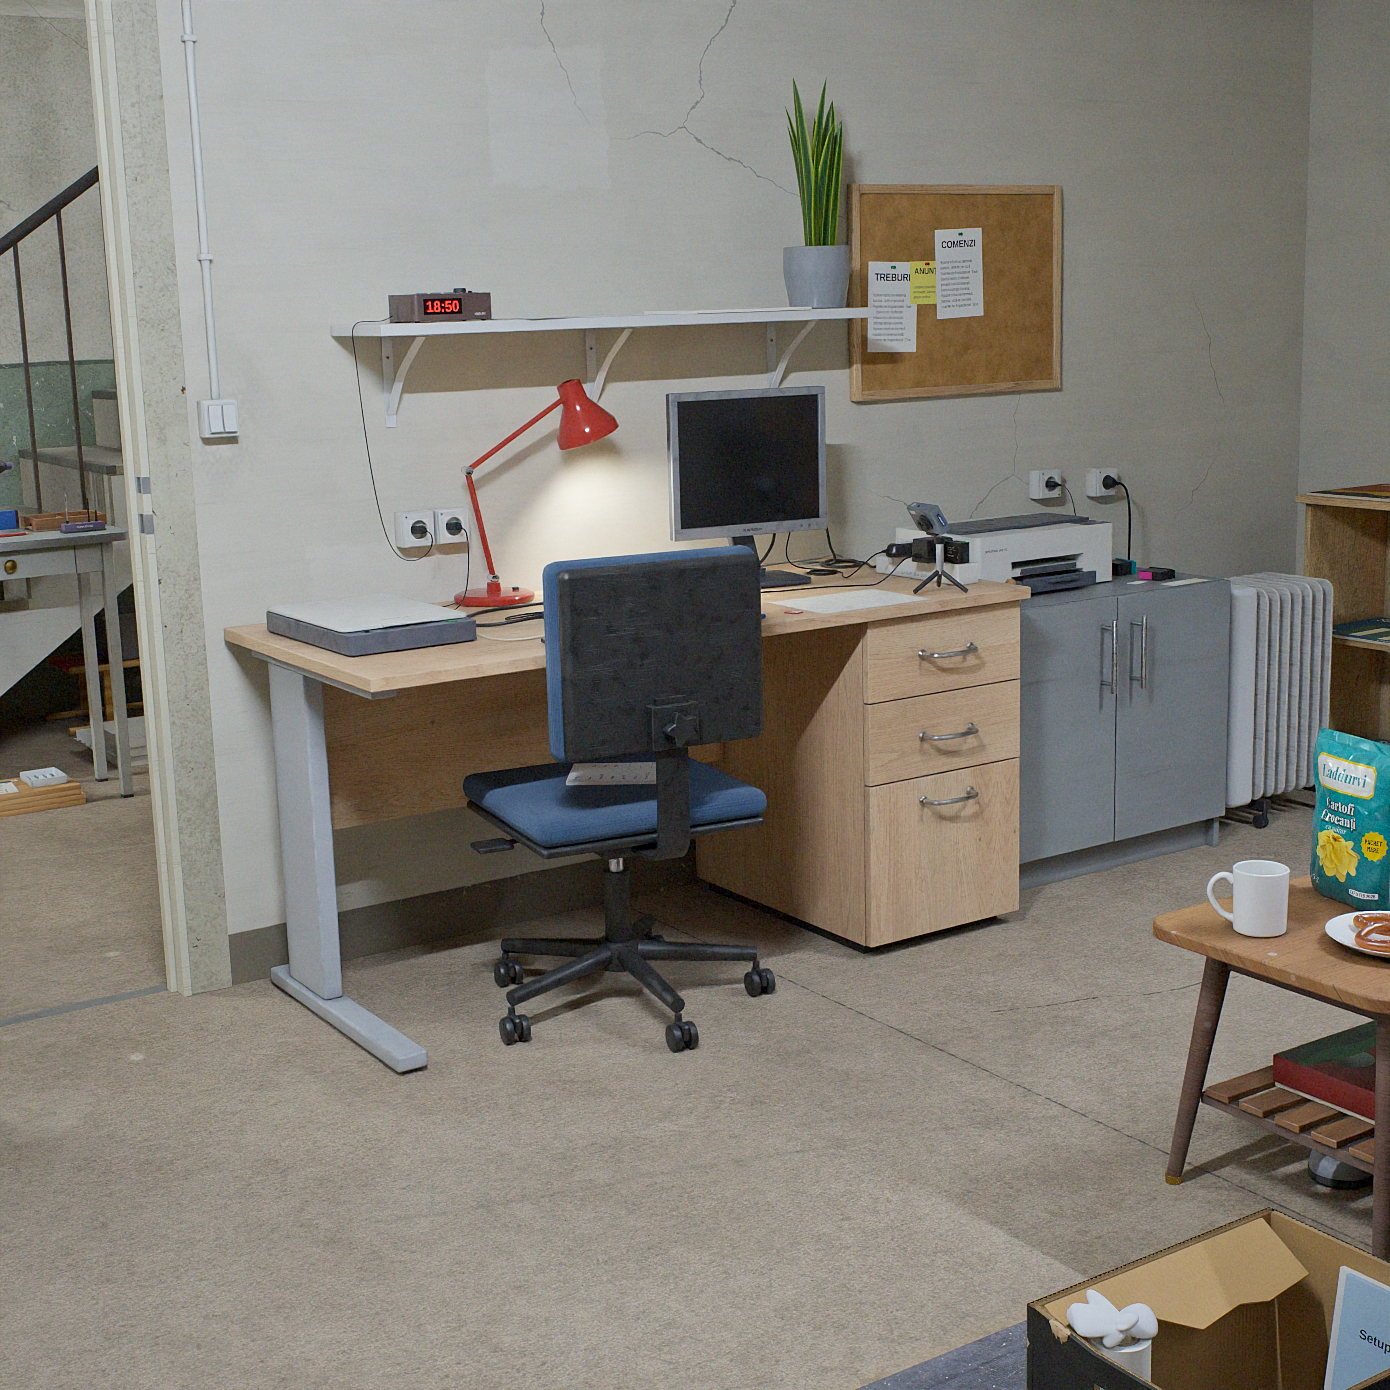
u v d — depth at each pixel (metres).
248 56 3.778
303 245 3.893
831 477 4.695
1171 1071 3.468
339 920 4.155
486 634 3.740
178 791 3.914
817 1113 3.334
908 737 4.038
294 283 3.895
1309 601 4.934
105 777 5.826
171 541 3.831
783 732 4.228
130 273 3.712
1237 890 2.881
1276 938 2.869
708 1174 3.115
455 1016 3.834
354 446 4.015
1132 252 5.124
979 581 4.230
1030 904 4.423
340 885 4.144
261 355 3.880
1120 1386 2.073
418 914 4.257
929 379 4.794
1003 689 4.163
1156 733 4.629
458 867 4.294
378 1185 3.110
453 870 4.288
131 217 3.697
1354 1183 2.995
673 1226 2.945
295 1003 3.930
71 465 6.076
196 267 3.783
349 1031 3.706
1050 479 5.045
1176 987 3.879
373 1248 2.903
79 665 6.513
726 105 4.381
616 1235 2.922
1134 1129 3.235
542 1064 3.581
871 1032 3.690
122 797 5.630
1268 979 2.889
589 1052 3.632
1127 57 5.014
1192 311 5.276
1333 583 5.271
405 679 3.370
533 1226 2.957
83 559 5.460
